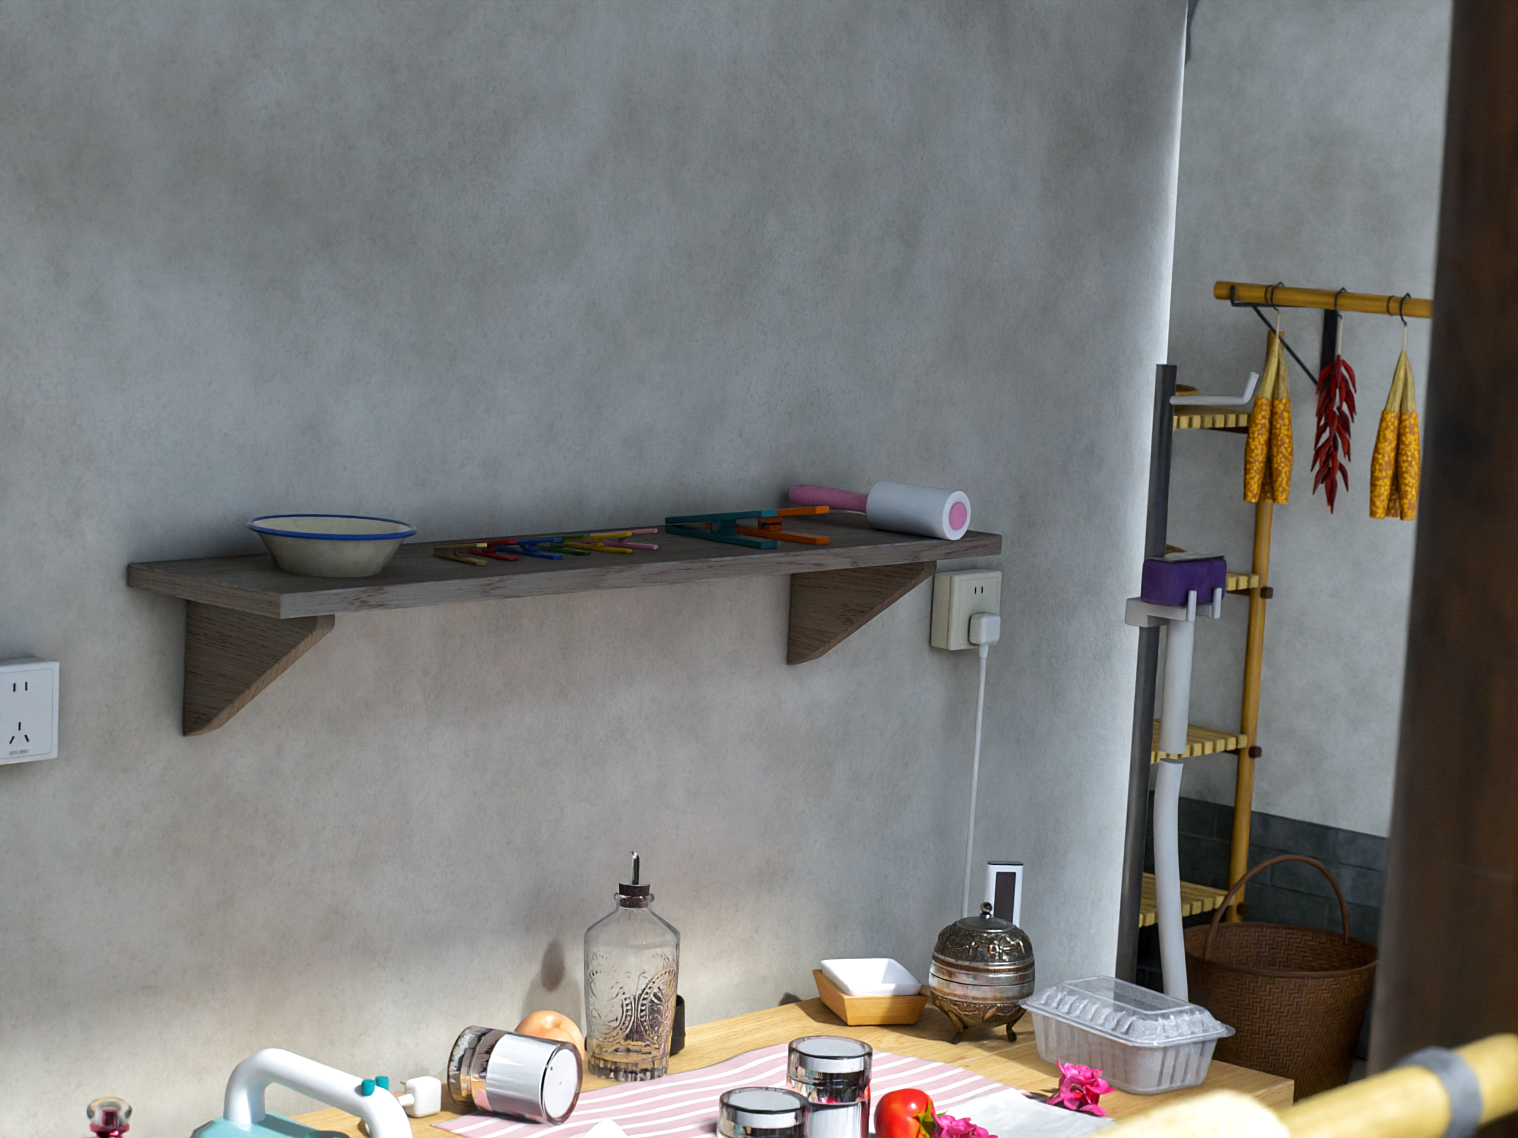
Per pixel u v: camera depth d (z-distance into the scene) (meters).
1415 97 6.349
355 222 3.125
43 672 2.874
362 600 2.897
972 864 3.969
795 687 3.686
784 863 3.710
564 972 3.467
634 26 3.369
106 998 3.015
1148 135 4.053
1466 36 1.058
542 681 3.390
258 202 3.034
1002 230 3.861
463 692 3.308
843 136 3.631
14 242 2.837
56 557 2.914
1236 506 6.693
